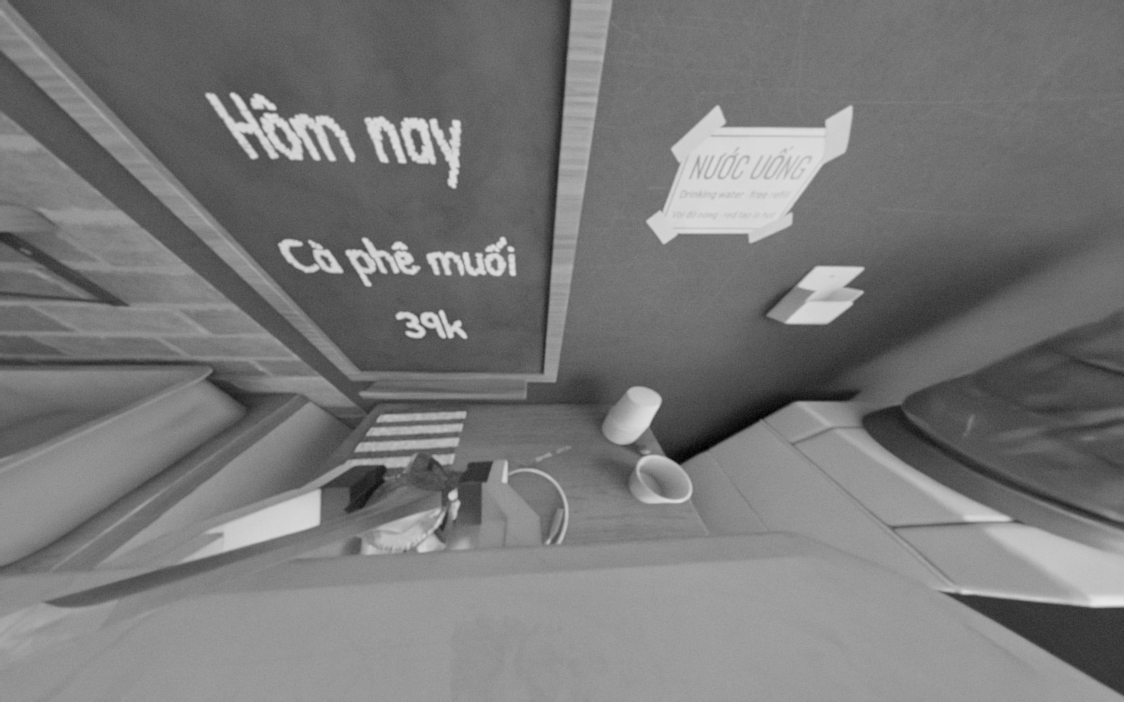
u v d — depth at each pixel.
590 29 0.152
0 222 0.229
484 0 0.148
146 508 0.319
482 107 0.183
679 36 0.165
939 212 0.253
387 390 0.421
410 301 0.326
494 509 0.058
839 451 0.400
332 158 0.206
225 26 0.154
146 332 0.384
